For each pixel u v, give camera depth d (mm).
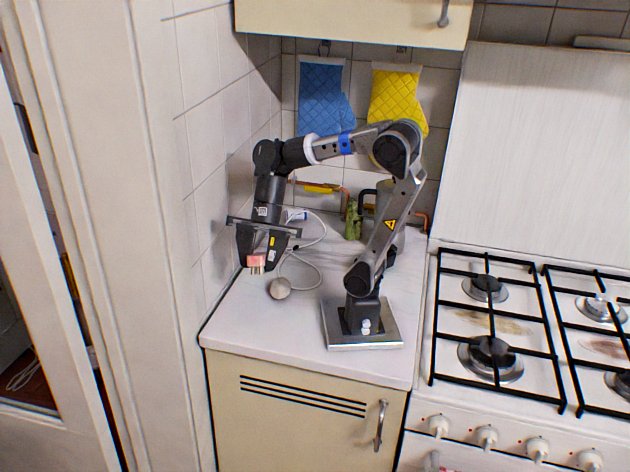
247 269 1217
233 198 1115
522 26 1115
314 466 1178
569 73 1101
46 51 685
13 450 1245
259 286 1160
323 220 1441
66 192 804
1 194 792
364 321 977
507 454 987
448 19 848
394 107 1229
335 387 1017
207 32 865
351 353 984
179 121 818
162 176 781
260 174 918
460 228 1338
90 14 647
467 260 1378
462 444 996
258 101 1173
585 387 997
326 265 1244
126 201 797
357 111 1309
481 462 1004
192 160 887
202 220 970
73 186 793
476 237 1339
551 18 1095
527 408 946
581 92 1113
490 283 1217
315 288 1161
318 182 1447
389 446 1071
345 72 1264
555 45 1083
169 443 1139
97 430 1102
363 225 1425
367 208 1402
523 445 958
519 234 1305
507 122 1181
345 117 1276
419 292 1163
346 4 876
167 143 780
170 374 1004
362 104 1296
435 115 1264
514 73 1127
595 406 912
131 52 662
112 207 810
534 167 1215
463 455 1006
